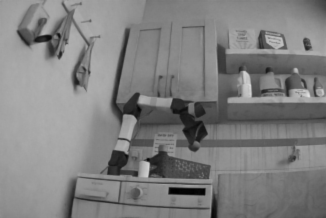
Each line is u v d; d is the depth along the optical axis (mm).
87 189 1187
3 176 807
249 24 2156
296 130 1684
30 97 981
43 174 1046
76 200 1178
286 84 1710
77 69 1340
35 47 998
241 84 1744
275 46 1816
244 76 1712
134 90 1733
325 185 977
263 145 1697
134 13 2202
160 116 1823
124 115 1442
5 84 836
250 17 2189
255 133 1745
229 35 1893
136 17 2255
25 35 898
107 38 1691
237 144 1741
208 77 1653
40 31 906
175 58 1766
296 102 1519
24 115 945
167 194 1107
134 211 1106
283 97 1553
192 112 1353
